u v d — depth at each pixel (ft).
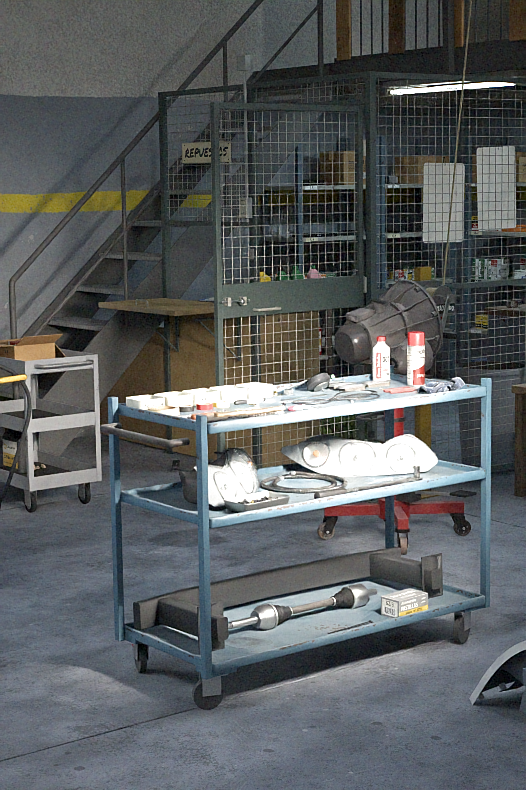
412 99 37.942
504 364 29.258
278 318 28.634
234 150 34.788
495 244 38.493
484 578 18.054
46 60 31.632
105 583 20.997
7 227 31.483
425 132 38.324
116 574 16.889
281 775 14.153
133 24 32.816
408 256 38.411
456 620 17.998
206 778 14.109
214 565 21.888
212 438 29.775
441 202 26.377
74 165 32.292
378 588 18.711
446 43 29.564
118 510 16.799
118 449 16.715
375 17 36.933
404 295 22.931
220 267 23.609
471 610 17.967
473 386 17.826
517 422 26.126
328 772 14.208
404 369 22.619
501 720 15.498
